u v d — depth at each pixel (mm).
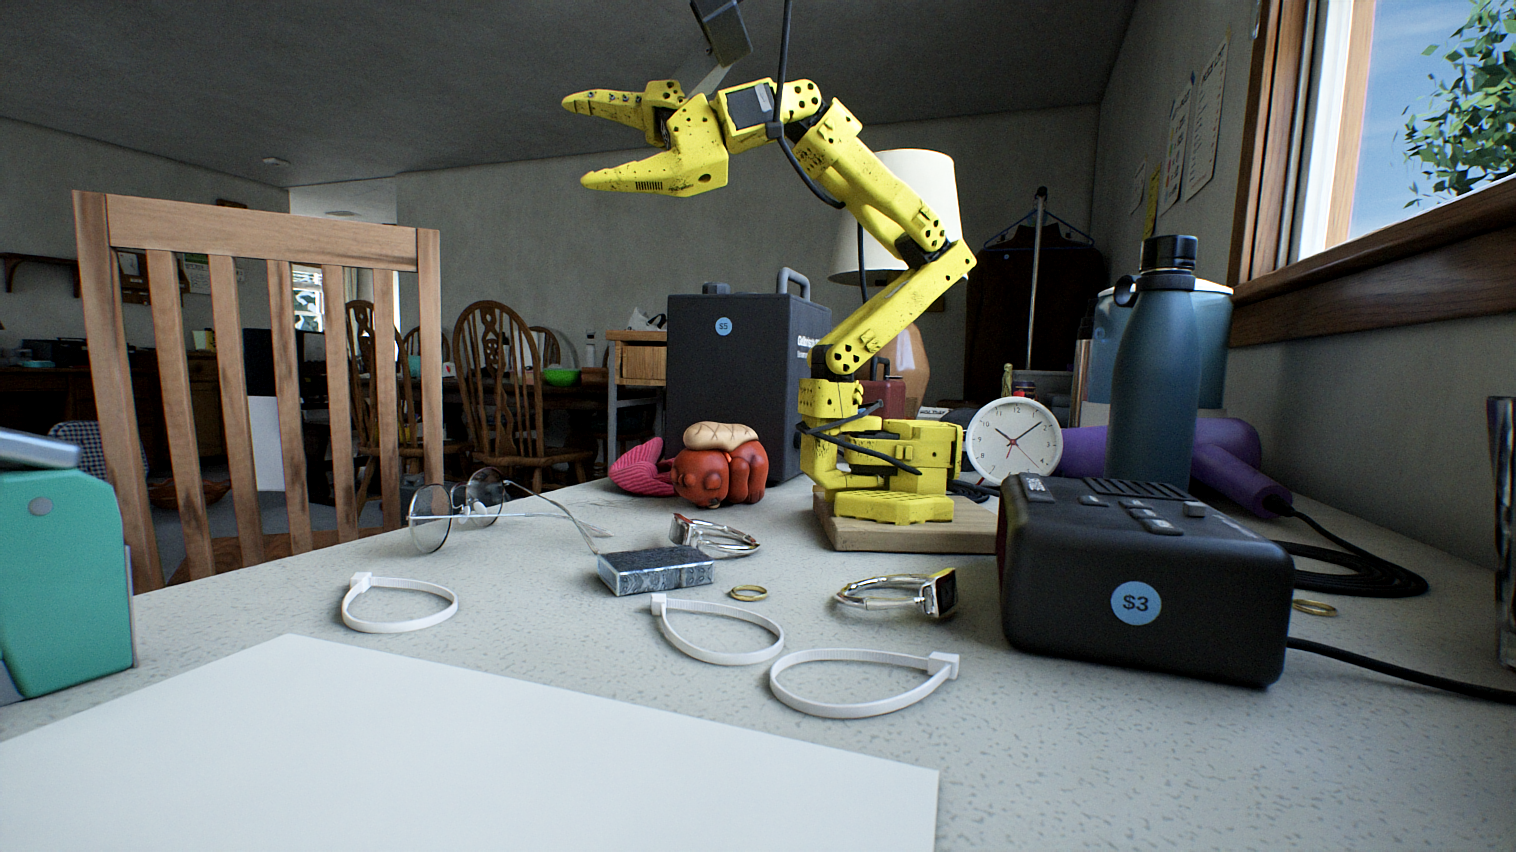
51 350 3995
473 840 168
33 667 231
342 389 983
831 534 478
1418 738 238
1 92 3600
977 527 476
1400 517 626
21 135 4107
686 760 206
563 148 4359
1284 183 1037
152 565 948
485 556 423
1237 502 646
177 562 2683
